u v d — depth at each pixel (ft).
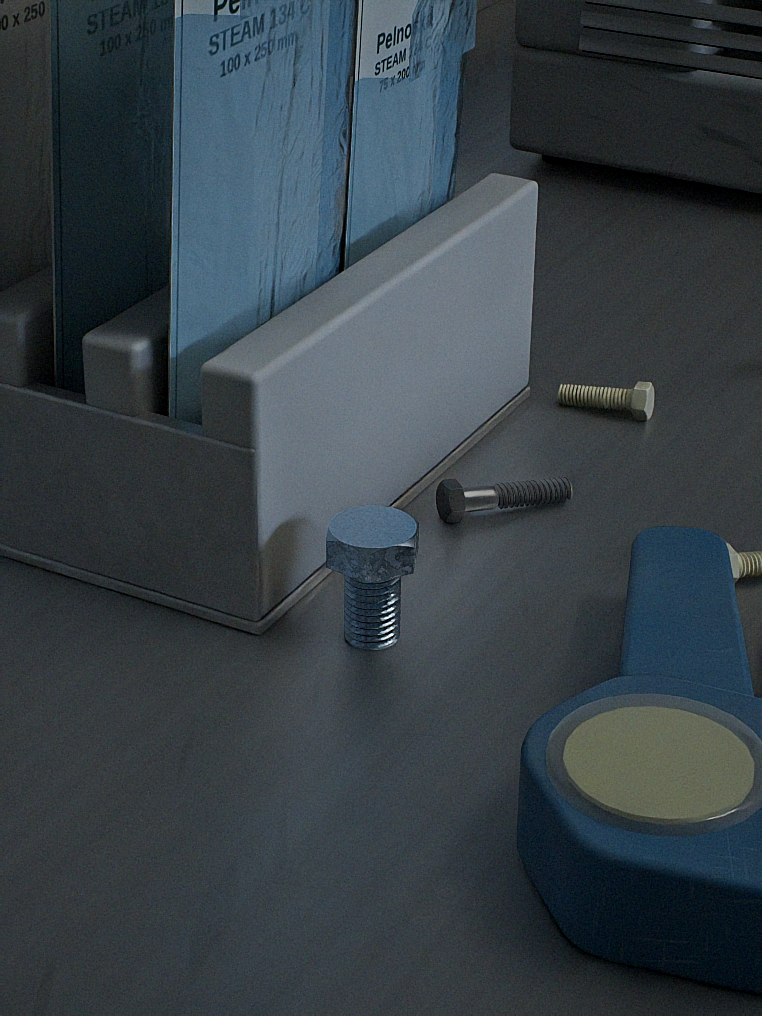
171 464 2.154
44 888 1.824
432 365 2.430
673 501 2.482
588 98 3.427
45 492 2.265
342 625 2.222
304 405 2.161
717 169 3.367
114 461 2.193
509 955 1.750
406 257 2.347
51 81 2.064
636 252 3.216
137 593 2.262
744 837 1.708
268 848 1.877
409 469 2.443
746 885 1.657
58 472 2.242
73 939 1.764
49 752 2.008
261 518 2.137
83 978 1.720
